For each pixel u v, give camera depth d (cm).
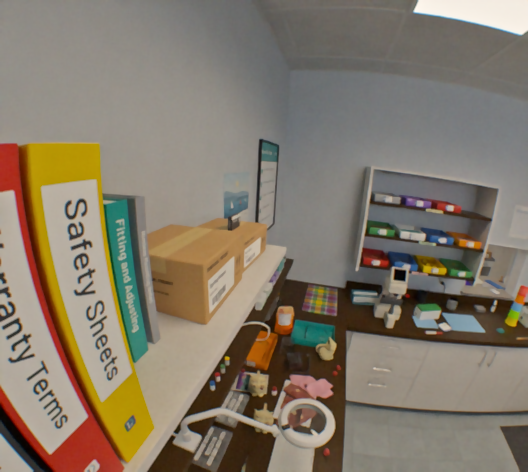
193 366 32.9
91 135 38.3
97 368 15.5
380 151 180.8
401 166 179.1
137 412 19.9
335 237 209.3
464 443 136.3
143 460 18.8
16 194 9.4
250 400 103.7
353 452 145.5
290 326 154.6
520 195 153.7
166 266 41.1
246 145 115.2
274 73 141.4
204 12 61.3
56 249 12.2
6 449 7.8
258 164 135.5
